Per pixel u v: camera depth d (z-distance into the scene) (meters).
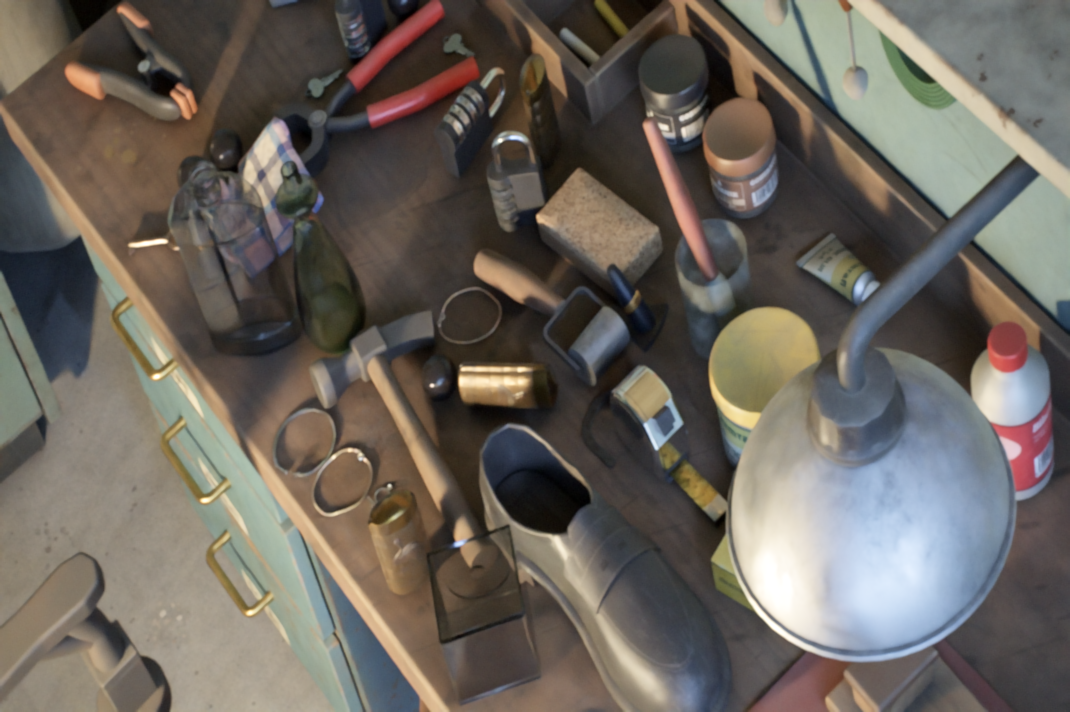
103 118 2.645
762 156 2.341
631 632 2.104
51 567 3.177
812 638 1.713
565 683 2.166
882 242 2.337
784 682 2.116
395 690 2.798
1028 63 1.635
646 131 2.234
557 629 2.196
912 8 1.681
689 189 2.421
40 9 3.129
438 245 2.454
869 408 1.665
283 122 2.528
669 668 2.085
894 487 1.678
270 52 2.642
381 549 2.209
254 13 2.678
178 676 3.048
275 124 2.515
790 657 2.131
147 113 2.635
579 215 2.395
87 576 2.210
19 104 2.683
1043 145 1.598
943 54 1.655
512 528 2.182
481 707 2.173
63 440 3.280
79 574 2.213
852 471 1.682
